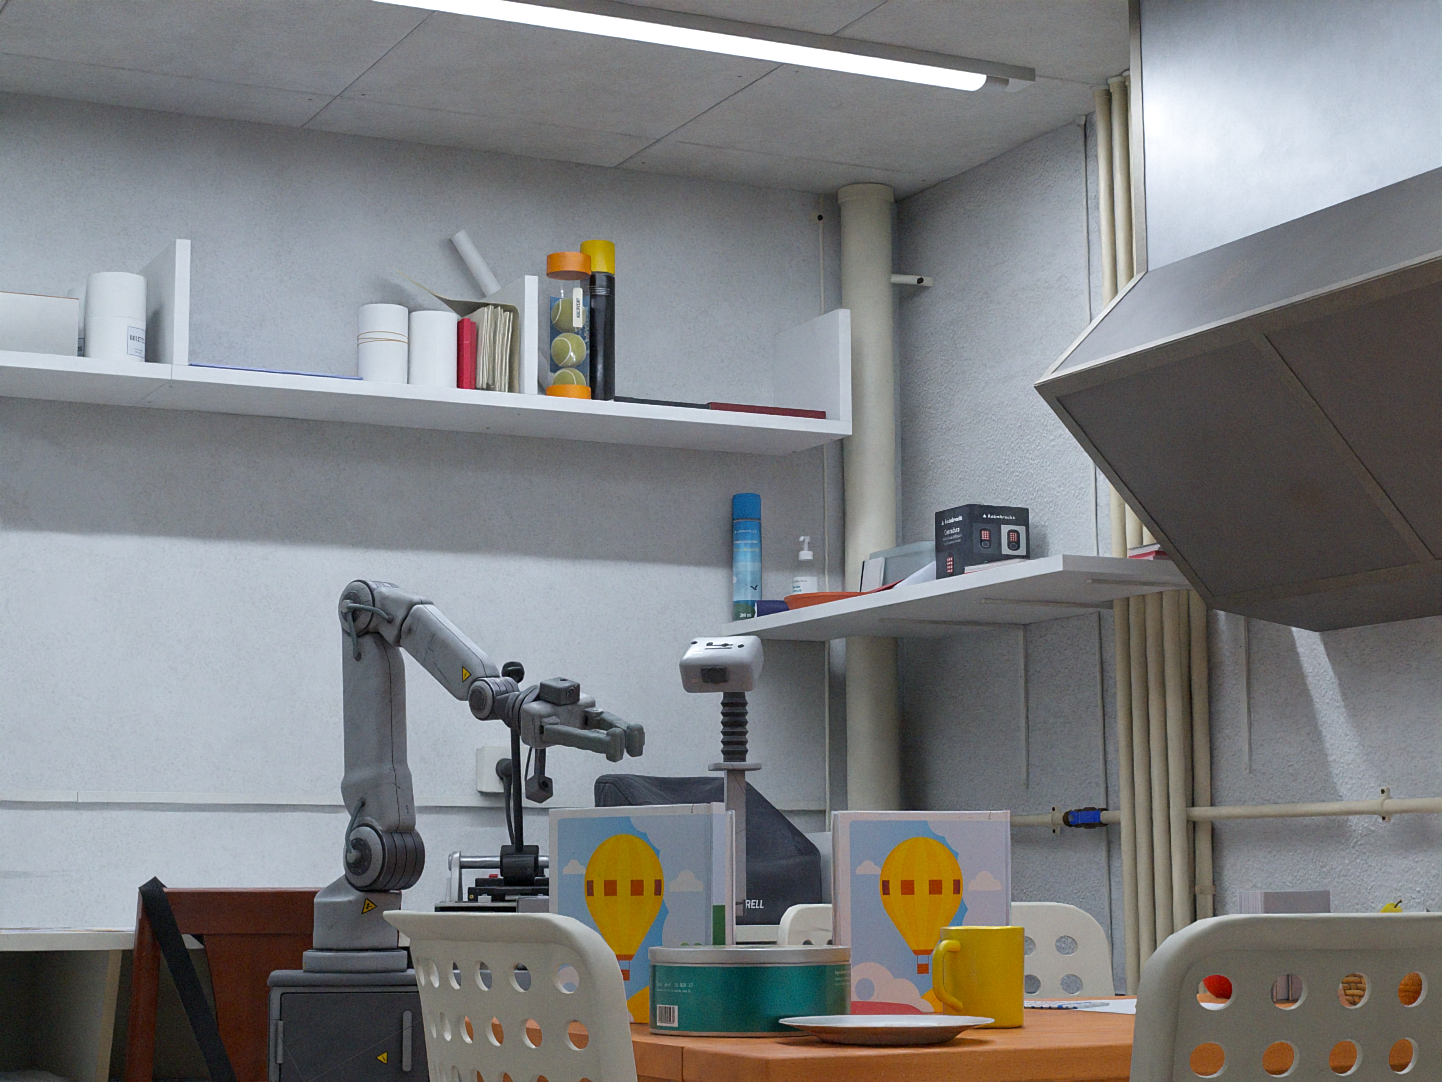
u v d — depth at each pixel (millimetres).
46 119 4513
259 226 4661
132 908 4416
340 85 4462
